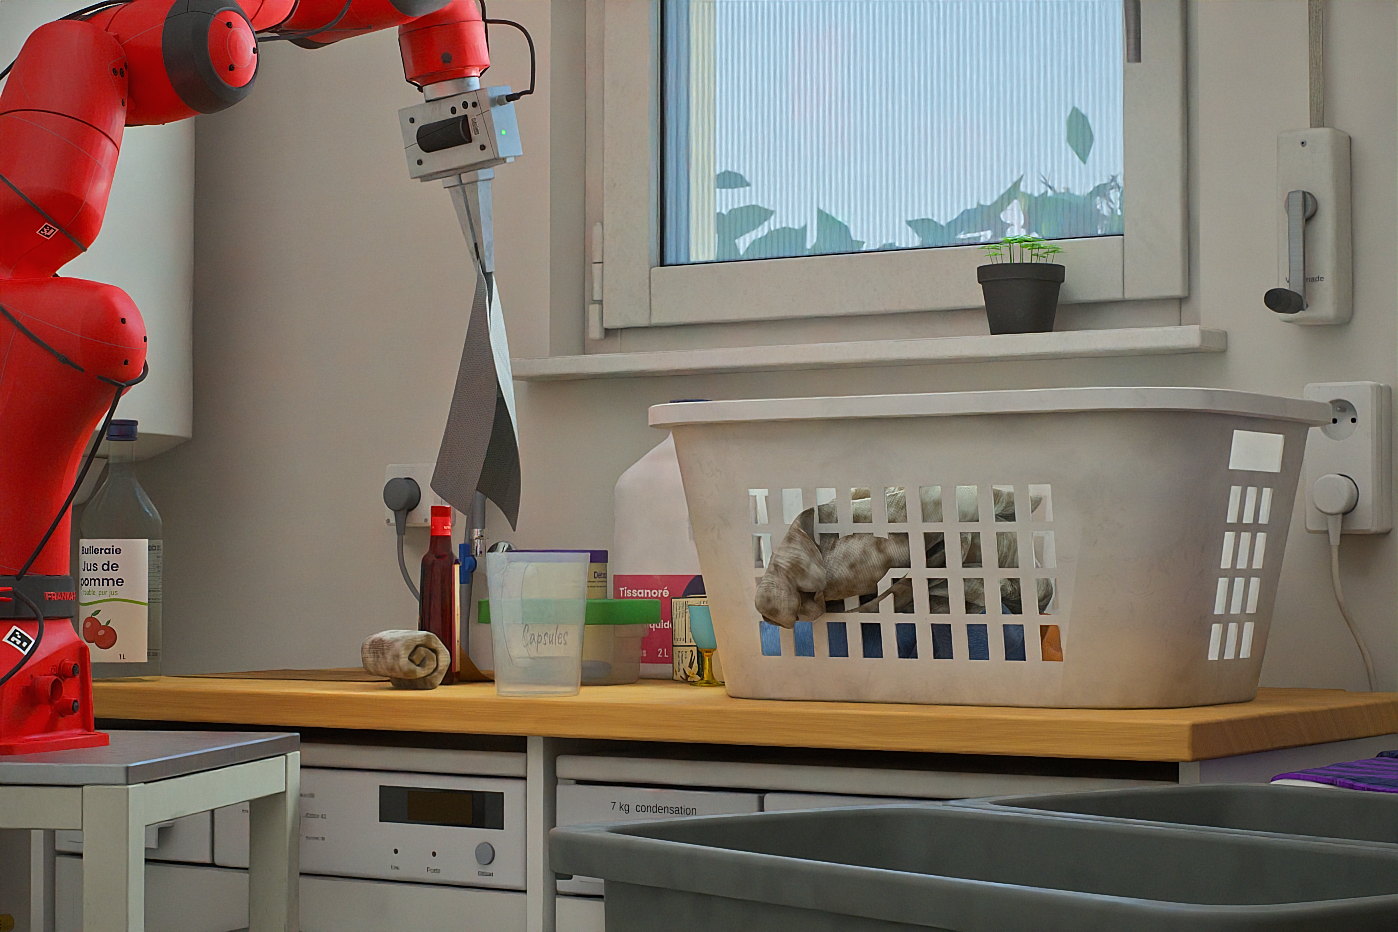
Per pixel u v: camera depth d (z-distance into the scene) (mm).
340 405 3460
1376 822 1768
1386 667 2733
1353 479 2709
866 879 1325
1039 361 2947
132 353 2358
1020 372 2958
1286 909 1170
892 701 2458
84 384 2339
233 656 3542
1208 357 2844
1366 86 2762
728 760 2484
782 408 2461
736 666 2549
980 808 1675
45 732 2337
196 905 2795
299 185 3507
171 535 3606
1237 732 2260
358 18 2898
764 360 3047
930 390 3016
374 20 2896
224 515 3558
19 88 2444
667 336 3281
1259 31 2824
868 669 2466
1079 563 2345
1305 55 2797
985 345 2902
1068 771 2349
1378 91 2755
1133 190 2945
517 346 3315
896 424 2421
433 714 2589
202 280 3590
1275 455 2592
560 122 3316
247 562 3534
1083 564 2343
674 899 1467
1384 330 2745
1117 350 2825
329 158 3481
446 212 3379
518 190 3322
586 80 3355
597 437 3249
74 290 2348
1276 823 1826
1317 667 2772
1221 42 2846
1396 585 2731
